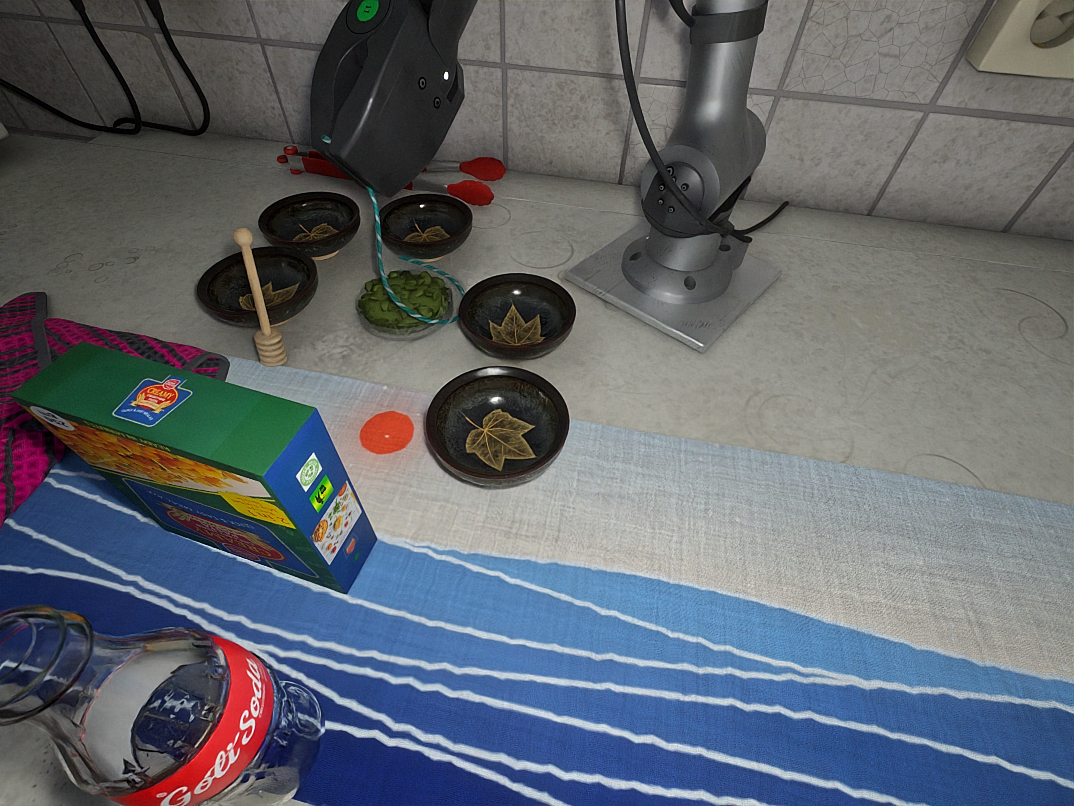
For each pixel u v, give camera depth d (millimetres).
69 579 296
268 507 220
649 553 316
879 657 280
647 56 533
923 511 340
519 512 332
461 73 415
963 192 565
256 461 199
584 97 575
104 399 218
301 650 274
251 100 660
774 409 398
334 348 430
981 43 456
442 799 235
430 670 270
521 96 588
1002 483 358
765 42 503
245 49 614
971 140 528
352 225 486
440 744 248
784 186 600
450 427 350
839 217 595
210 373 402
